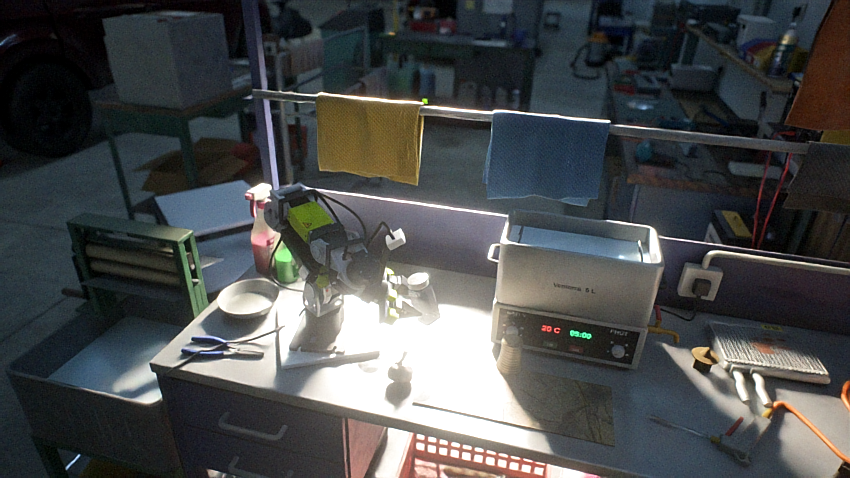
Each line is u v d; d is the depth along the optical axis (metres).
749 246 1.856
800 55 2.168
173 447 1.467
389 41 5.371
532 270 1.125
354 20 5.596
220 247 2.928
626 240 1.223
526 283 1.143
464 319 1.337
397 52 5.401
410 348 1.235
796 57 2.174
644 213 2.321
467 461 1.729
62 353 1.649
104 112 3.038
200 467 1.358
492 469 1.721
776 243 1.831
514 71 5.851
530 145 1.216
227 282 2.630
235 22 6.593
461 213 1.440
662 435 1.033
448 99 5.986
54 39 4.291
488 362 1.201
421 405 1.082
